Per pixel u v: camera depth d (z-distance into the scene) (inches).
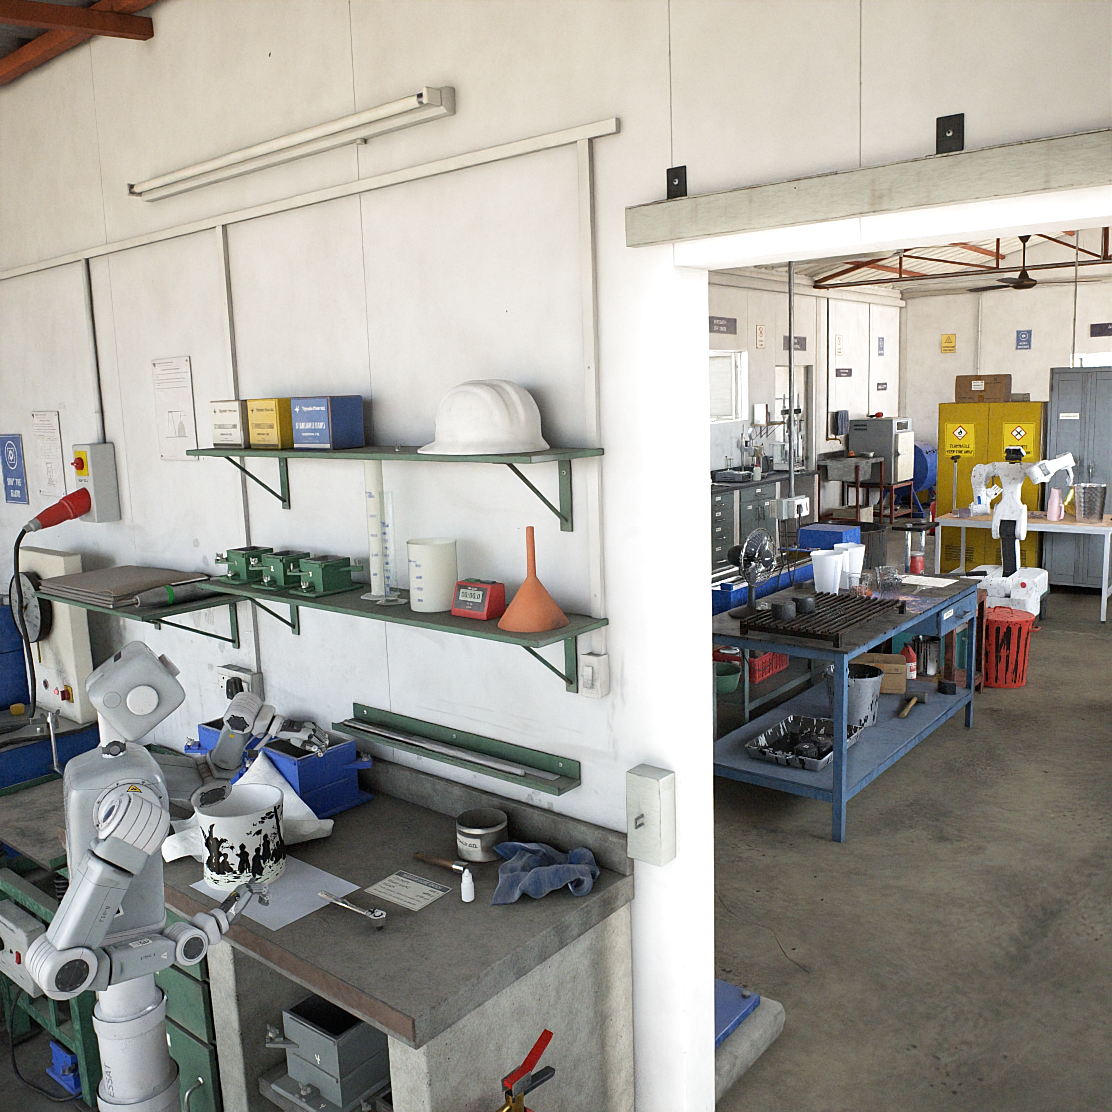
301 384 99.97
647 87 70.43
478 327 83.82
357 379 94.48
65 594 112.13
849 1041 110.14
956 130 57.73
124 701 61.97
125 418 123.15
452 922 74.33
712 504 372.86
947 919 134.50
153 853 59.68
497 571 86.40
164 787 63.75
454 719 92.56
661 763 78.10
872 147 61.10
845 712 155.72
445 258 85.11
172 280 112.23
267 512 106.73
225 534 112.49
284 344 100.82
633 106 71.37
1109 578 320.82
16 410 142.78
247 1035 80.47
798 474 425.63
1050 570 331.88
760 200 63.59
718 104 67.18
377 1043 79.41
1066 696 226.25
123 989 65.10
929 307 553.23
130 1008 65.44
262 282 101.72
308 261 96.64
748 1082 104.22
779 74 64.17
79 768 63.52
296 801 91.44
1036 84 54.85
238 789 85.18
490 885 79.80
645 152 71.29
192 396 112.58
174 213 110.16
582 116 74.26
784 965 125.37
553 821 84.85
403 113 83.90
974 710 219.21
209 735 100.89
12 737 121.49
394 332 90.37
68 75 120.84
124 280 118.84
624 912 81.24
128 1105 65.35
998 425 336.18
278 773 92.76
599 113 73.27
